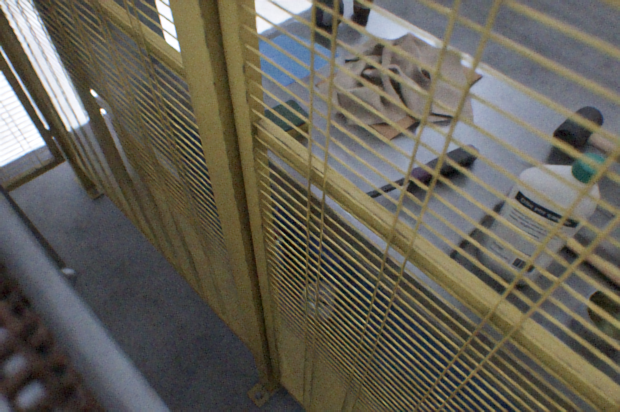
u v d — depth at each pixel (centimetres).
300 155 49.6
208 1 42.7
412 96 90.5
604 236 27.3
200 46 46.8
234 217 70.1
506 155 87.6
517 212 60.9
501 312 39.9
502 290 70.6
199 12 43.1
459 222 78.0
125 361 26.8
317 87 97.0
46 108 150.7
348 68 100.3
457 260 73.4
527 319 37.3
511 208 61.5
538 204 57.8
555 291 70.9
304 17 112.1
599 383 36.6
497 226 65.8
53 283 29.4
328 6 104.9
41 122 157.5
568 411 56.3
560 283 32.2
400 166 84.9
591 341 64.2
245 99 49.3
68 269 166.5
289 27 109.4
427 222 77.7
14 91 145.1
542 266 65.4
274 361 117.3
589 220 79.4
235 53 45.4
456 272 41.9
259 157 57.1
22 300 27.4
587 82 23.4
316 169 48.6
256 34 41.8
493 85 99.8
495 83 100.2
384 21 112.5
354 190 47.1
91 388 25.8
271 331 101.1
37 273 29.7
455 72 101.1
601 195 82.8
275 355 112.3
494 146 88.9
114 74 126.8
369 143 88.0
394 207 79.3
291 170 75.3
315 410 117.4
